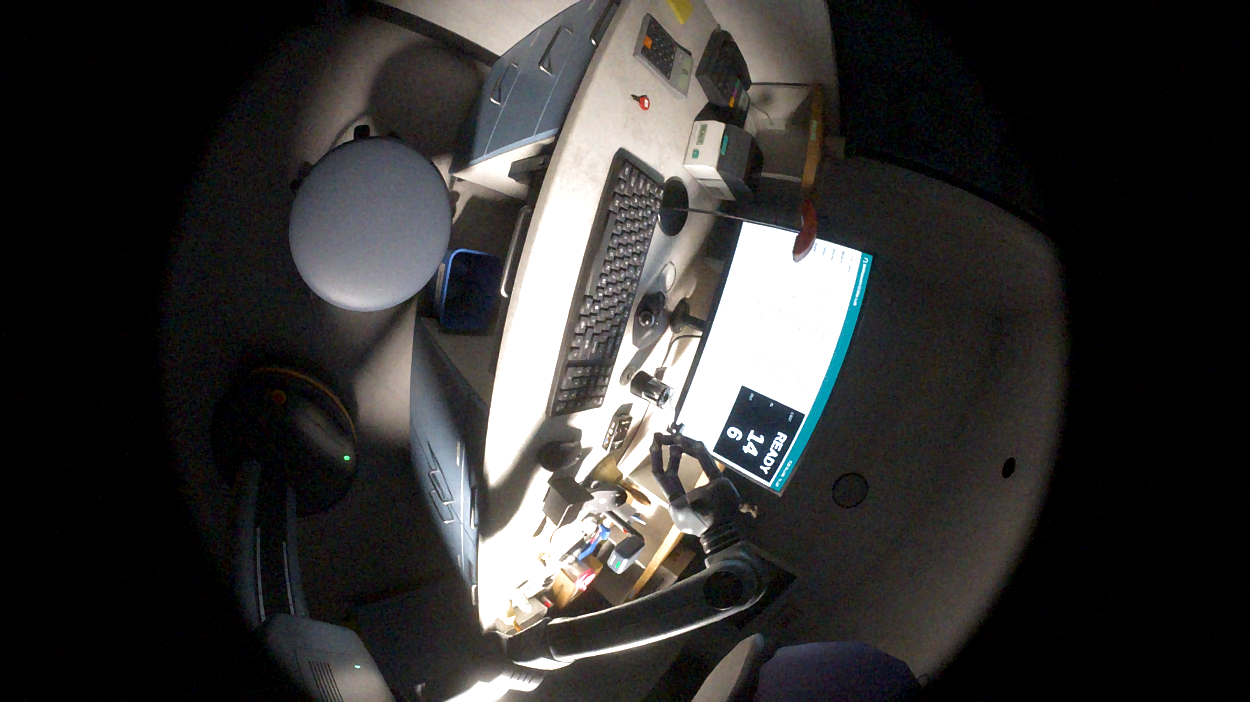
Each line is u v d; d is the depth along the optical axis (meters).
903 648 0.415
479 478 0.548
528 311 0.380
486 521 0.459
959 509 0.668
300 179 0.453
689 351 0.861
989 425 0.669
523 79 0.512
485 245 1.127
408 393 1.069
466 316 1.009
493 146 0.561
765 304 0.528
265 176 0.362
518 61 0.554
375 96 0.530
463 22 0.484
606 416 0.632
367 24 0.336
